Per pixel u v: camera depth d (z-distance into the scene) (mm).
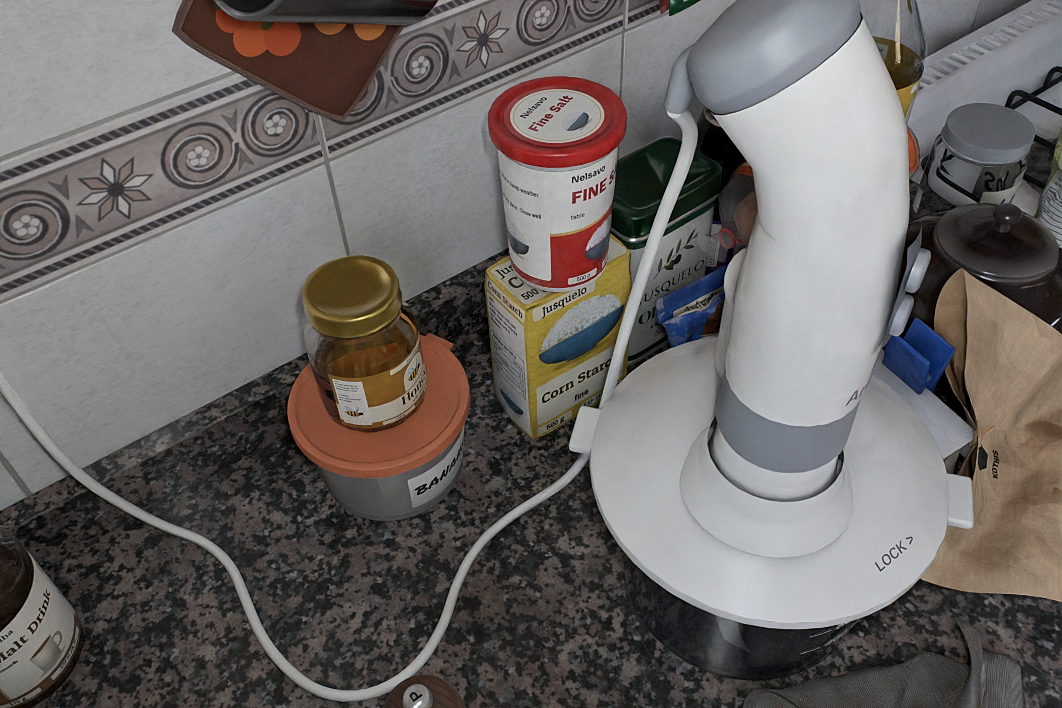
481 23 621
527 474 678
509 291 609
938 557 615
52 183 509
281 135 578
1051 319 642
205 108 537
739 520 462
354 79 574
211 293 616
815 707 548
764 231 361
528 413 676
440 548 640
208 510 667
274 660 585
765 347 385
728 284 493
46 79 477
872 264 347
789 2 302
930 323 656
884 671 567
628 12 697
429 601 614
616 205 643
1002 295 628
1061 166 744
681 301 667
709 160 673
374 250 682
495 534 642
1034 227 657
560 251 576
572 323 634
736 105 319
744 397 416
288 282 650
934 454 524
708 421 510
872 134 317
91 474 630
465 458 690
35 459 609
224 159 563
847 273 348
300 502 669
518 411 690
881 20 914
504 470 681
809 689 557
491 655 587
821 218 335
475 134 676
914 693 560
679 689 569
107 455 641
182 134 538
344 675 582
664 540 487
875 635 588
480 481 675
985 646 581
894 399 547
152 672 588
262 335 664
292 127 579
